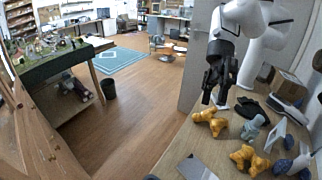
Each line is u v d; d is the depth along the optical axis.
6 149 0.193
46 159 0.306
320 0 0.263
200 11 0.825
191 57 1.075
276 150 0.268
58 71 0.831
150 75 2.210
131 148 1.086
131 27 5.224
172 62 2.736
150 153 1.061
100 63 2.521
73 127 1.182
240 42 0.784
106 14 4.373
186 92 1.316
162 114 1.473
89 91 1.354
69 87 1.494
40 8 2.316
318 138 0.236
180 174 0.239
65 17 3.205
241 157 0.235
